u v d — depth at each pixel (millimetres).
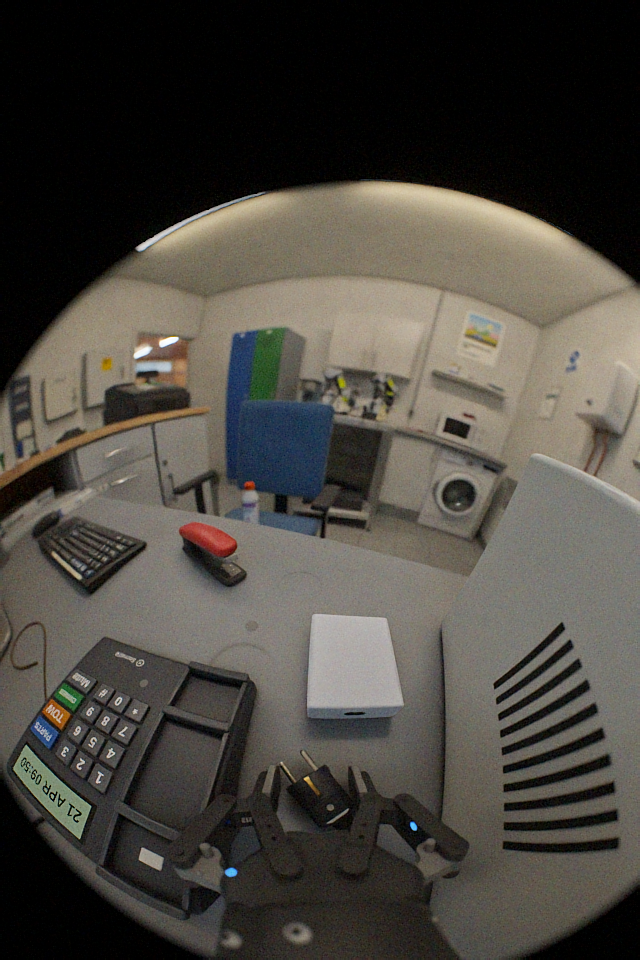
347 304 1253
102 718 87
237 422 1860
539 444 1393
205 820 60
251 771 136
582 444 907
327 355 1693
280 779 138
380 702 174
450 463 1858
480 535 2387
